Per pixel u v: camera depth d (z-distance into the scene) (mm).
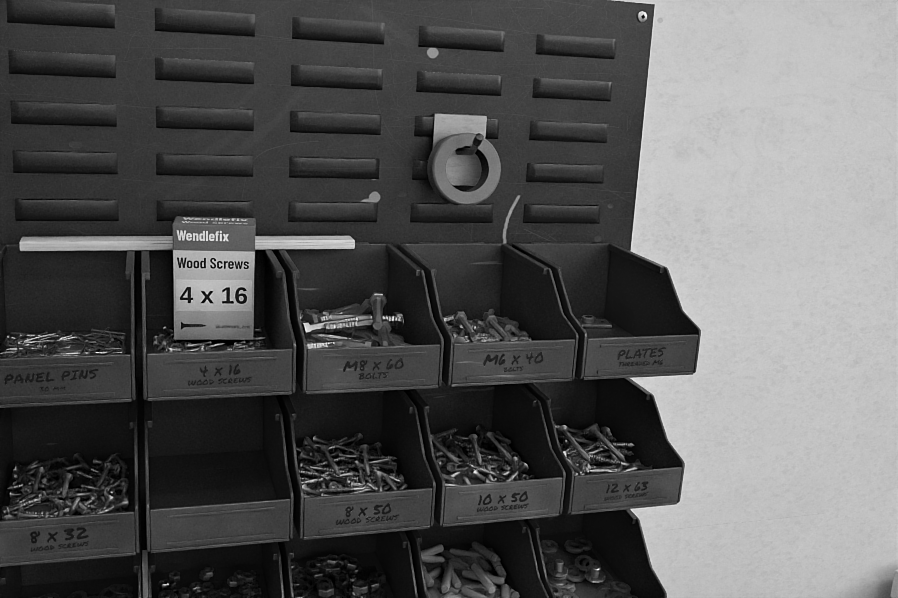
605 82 868
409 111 827
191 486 772
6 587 732
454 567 880
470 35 820
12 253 748
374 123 814
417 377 701
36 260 755
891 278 1048
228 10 763
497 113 851
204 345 742
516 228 883
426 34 811
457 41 819
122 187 771
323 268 827
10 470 770
